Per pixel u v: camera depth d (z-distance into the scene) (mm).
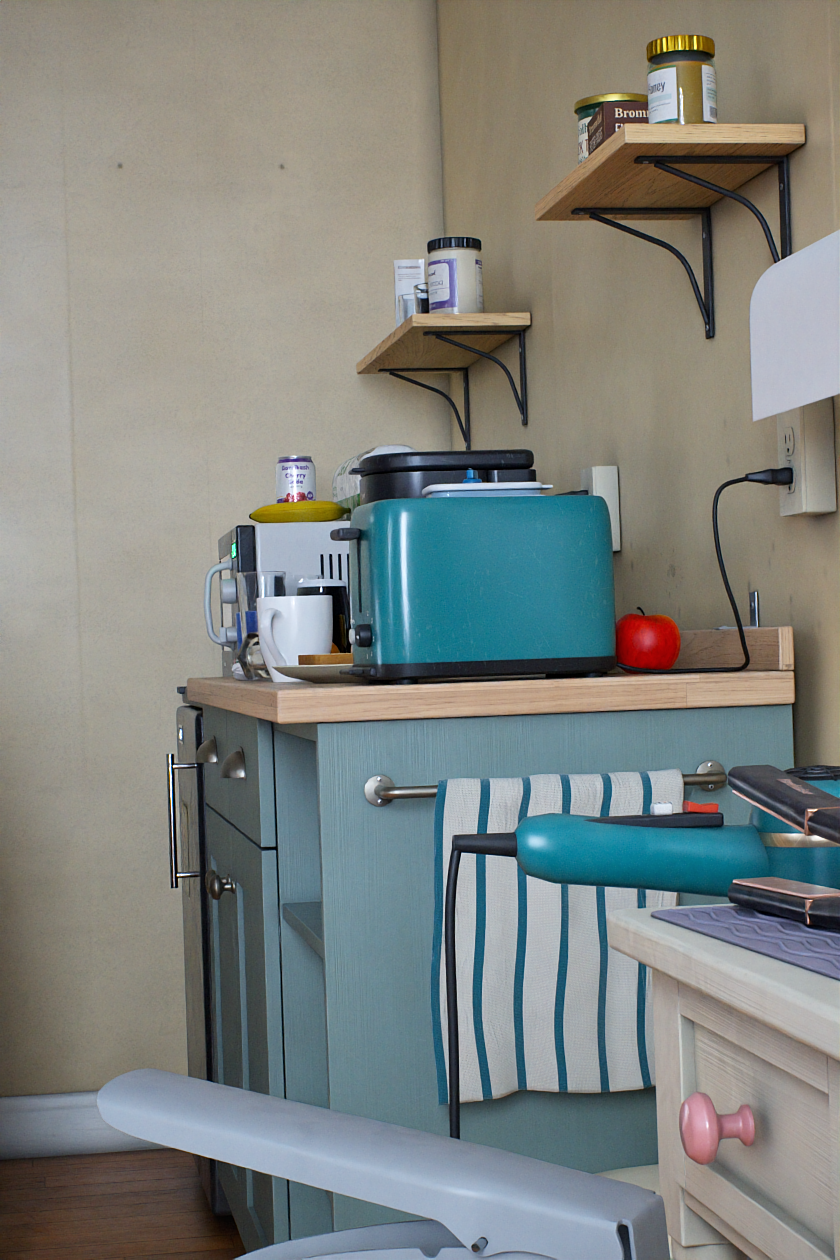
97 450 4240
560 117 3405
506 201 3795
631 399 3063
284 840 2701
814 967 1049
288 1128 763
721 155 2398
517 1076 2265
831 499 2300
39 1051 4211
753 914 1253
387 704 2285
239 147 4290
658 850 1361
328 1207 2705
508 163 3770
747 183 2550
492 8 3854
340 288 4318
